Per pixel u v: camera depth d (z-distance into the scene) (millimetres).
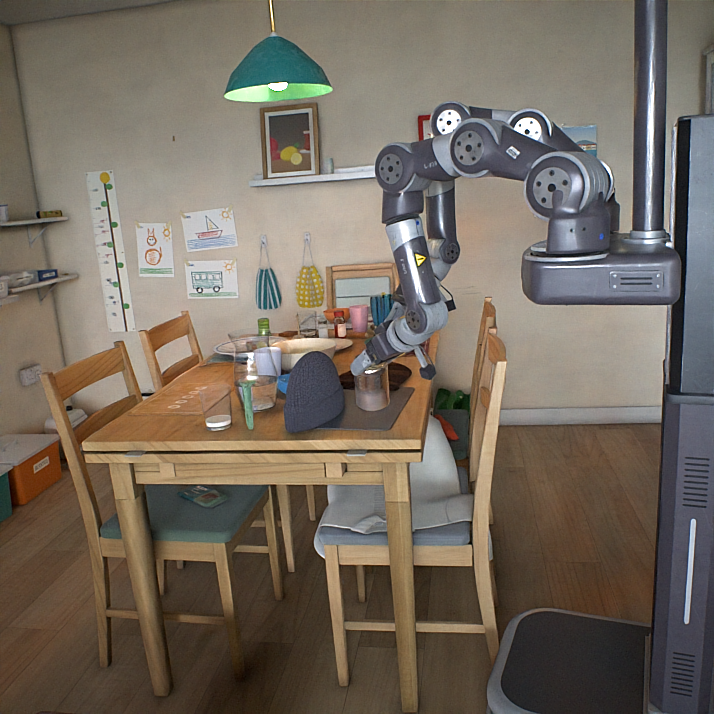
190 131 3498
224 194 3551
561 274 1042
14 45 3533
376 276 3272
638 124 1124
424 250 1227
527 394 3555
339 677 1760
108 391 3946
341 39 3272
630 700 1315
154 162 3569
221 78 3407
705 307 1070
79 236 3739
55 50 3505
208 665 1882
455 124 1385
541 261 1045
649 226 1150
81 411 3666
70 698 1780
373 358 1351
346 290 3284
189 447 1522
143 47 3430
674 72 3075
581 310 3406
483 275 3441
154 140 3540
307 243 3541
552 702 1328
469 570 2265
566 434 3412
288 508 2276
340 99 3342
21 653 1981
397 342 1296
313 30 3282
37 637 2054
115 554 1789
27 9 3255
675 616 1198
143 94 3490
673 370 1125
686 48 3042
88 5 3285
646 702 1296
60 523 2823
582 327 3426
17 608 2217
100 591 1834
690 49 3040
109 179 3630
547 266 1048
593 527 2480
